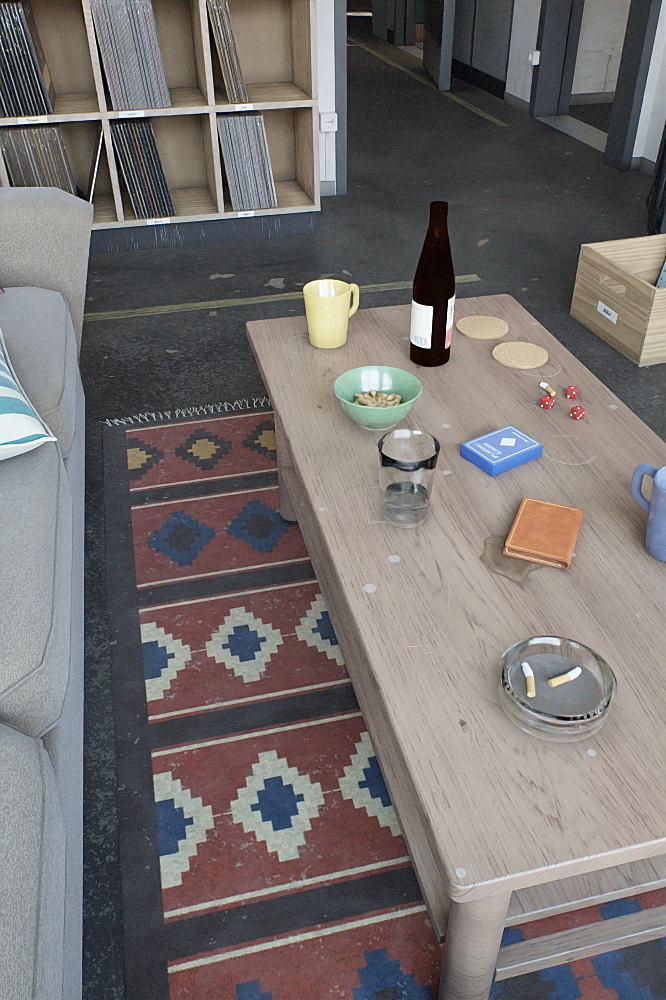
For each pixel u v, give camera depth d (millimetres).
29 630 901
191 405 2144
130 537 1702
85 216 1699
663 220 2888
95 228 2956
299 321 1532
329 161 3505
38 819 728
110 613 1523
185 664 1421
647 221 3181
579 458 1156
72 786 988
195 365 2325
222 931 1056
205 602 1544
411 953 1032
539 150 4168
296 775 1241
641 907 1075
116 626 1496
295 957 1029
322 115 3354
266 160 2976
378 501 1080
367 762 1258
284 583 1584
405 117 4798
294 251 3046
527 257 2971
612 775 744
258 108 2852
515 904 927
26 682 873
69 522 1175
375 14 7368
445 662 855
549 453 1167
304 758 1265
